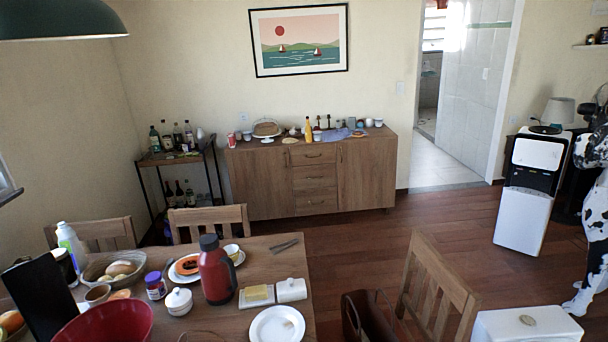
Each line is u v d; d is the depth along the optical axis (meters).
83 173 2.142
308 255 2.625
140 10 2.589
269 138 2.845
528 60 3.034
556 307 1.145
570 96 3.214
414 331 1.914
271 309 1.153
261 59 2.800
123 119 2.740
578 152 1.838
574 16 2.915
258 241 1.570
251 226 3.077
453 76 4.160
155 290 1.222
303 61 2.838
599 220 1.731
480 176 3.760
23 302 0.977
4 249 1.511
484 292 2.155
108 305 1.062
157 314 1.189
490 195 3.339
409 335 1.428
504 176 3.429
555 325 1.079
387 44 2.863
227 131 3.038
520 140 2.234
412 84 3.023
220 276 1.162
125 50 2.692
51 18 0.713
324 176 2.846
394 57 2.912
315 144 2.722
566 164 3.027
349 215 3.149
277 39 2.749
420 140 5.056
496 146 3.390
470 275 2.306
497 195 3.329
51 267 1.019
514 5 2.992
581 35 2.988
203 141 2.916
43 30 0.707
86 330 1.026
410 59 2.932
